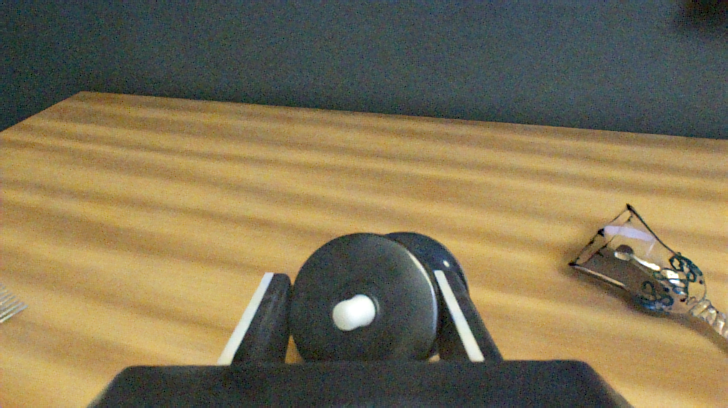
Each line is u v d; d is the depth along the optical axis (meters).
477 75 0.481
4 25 0.611
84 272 0.330
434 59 0.482
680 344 0.258
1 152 0.498
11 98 0.707
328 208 0.384
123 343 0.275
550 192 0.389
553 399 0.069
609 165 0.422
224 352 0.096
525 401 0.068
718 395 0.232
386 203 0.386
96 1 0.546
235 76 0.565
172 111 0.574
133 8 0.539
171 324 0.286
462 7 0.439
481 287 0.301
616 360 0.251
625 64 0.434
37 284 0.321
